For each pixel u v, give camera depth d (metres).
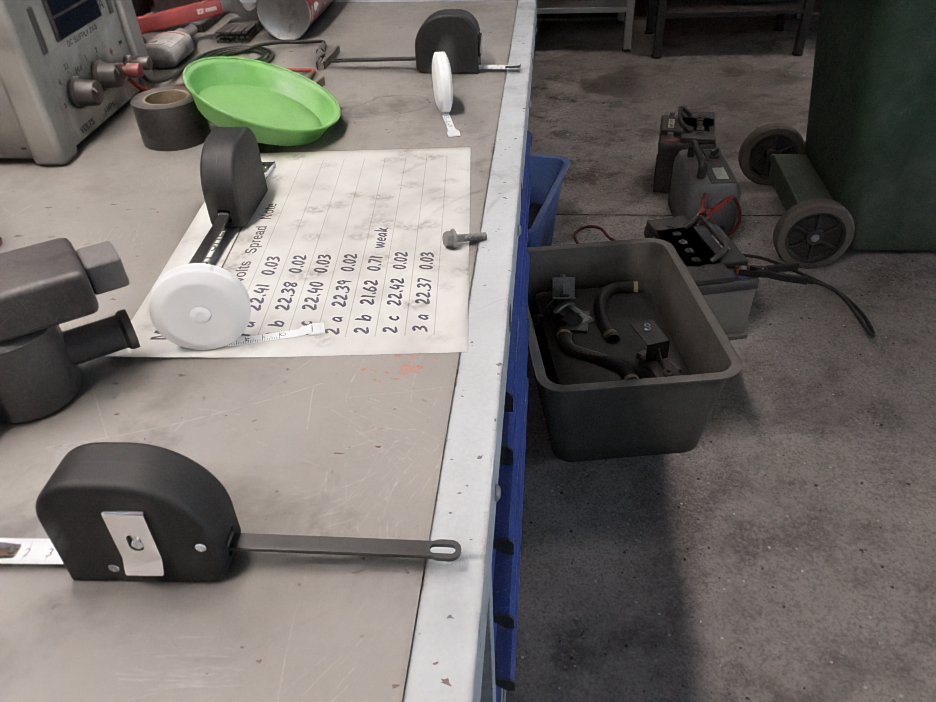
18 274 0.388
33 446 0.401
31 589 0.332
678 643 1.277
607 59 3.661
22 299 0.380
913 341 1.888
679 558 1.408
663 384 1.434
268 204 0.610
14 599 0.328
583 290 1.830
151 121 0.683
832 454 1.601
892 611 1.314
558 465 1.600
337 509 0.360
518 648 1.278
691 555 1.413
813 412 1.701
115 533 0.308
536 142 2.925
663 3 3.495
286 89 0.754
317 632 0.310
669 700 1.203
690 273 1.818
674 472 1.574
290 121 0.717
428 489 0.368
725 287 1.815
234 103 0.708
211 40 0.970
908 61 1.839
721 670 1.238
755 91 3.255
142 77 0.797
